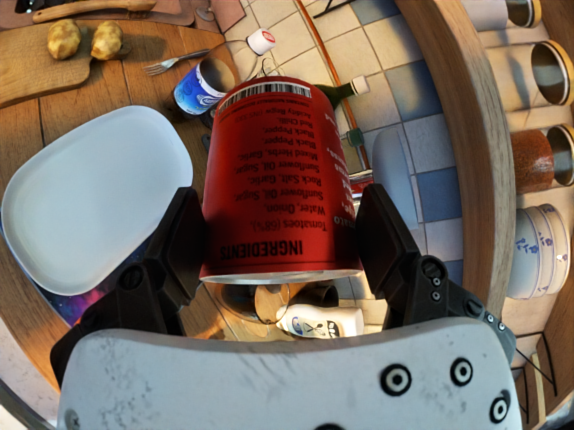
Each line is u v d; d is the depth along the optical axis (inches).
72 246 7.53
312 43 15.15
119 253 9.49
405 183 6.54
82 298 7.58
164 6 14.36
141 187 11.16
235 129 4.18
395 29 11.48
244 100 4.39
